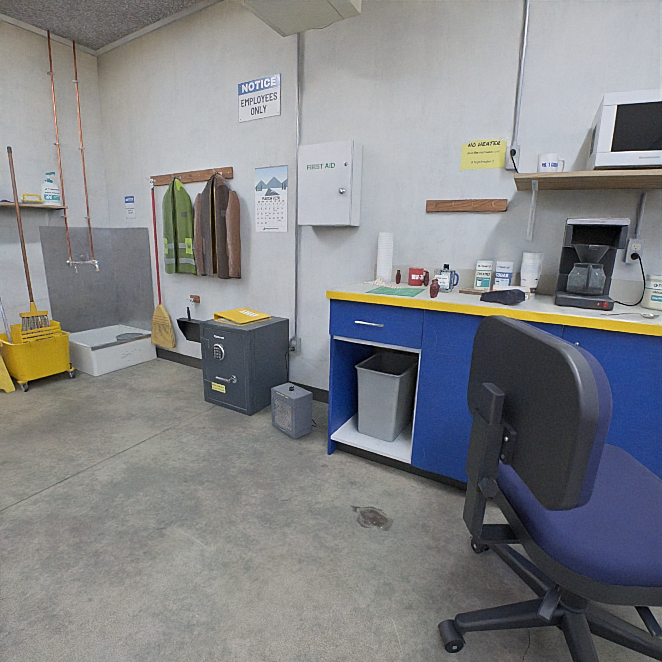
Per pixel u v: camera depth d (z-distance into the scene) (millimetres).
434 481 1754
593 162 1346
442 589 1185
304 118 2240
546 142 1659
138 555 1281
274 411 2196
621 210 1572
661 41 1380
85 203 3231
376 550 1343
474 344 1057
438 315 1502
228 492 1640
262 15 1685
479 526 894
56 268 3095
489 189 1821
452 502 1608
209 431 2164
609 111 1247
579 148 1601
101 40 2901
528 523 848
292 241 2464
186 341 3222
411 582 1211
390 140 2012
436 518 1511
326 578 1222
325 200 2119
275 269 2581
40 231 2945
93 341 3440
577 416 596
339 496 1636
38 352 2629
